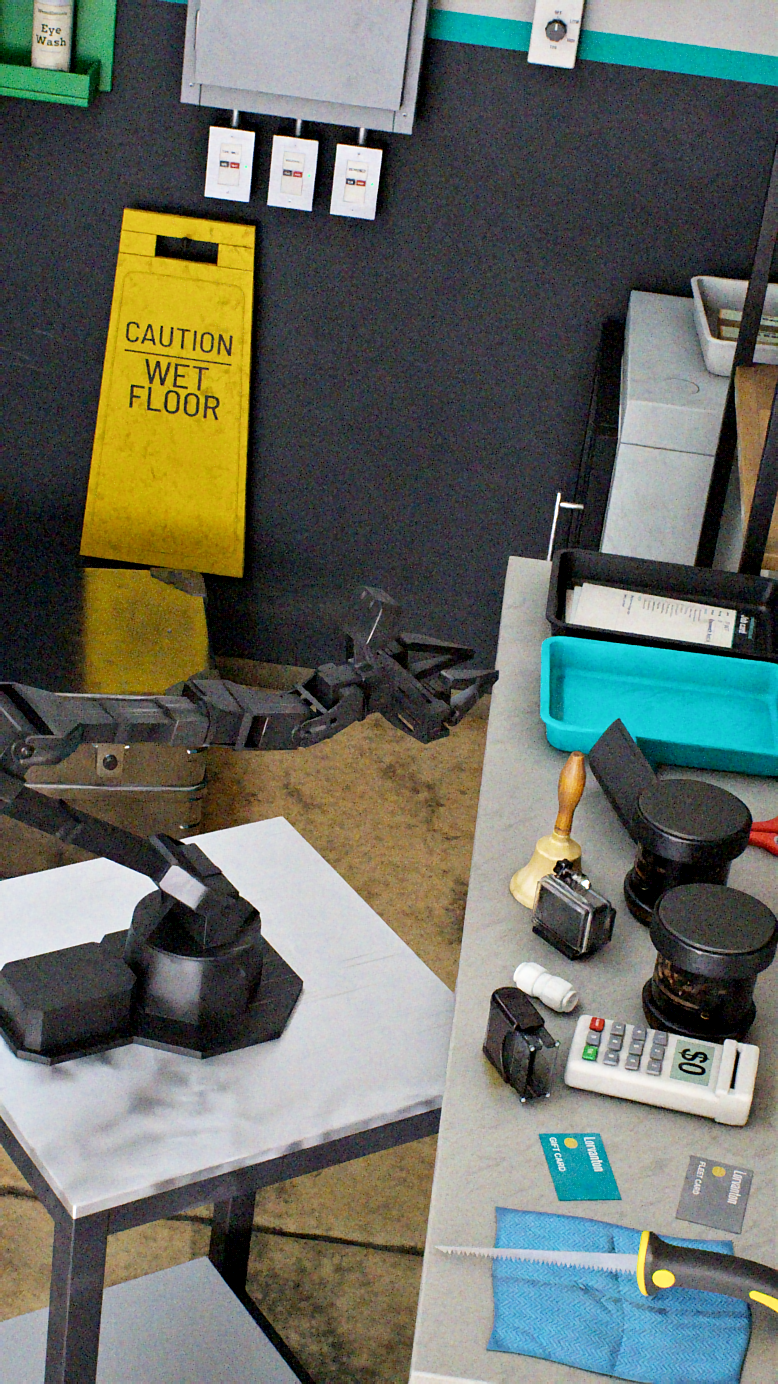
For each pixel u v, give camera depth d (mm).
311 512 4491
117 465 4409
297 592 4569
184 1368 2872
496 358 4322
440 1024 2563
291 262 4273
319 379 4370
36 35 4055
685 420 3834
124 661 3990
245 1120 2405
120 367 4324
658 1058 2321
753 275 3654
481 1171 2212
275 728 2429
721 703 2947
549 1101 2303
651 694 2947
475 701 2524
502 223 4208
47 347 4386
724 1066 2316
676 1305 2094
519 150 4147
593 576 3162
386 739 4561
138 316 4279
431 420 4387
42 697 2319
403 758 4513
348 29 3966
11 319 4368
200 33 3990
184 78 4053
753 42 4030
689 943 2332
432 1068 2502
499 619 4559
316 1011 2559
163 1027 2495
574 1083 2314
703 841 2481
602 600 3121
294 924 2681
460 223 4215
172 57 4125
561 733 2804
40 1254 3361
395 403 4378
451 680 2483
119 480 4421
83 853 4046
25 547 4575
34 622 4062
